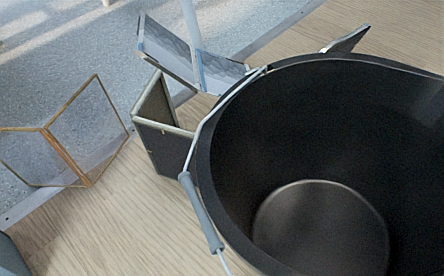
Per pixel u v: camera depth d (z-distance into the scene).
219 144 0.428
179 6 1.087
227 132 0.449
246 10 1.039
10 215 0.672
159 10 1.083
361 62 0.463
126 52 0.965
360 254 0.552
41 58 0.984
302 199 0.621
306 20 0.980
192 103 0.818
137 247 0.611
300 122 0.547
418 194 0.489
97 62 0.949
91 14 1.105
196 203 0.351
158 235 0.621
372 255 0.550
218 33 0.980
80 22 1.082
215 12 1.048
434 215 0.447
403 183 0.518
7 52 1.017
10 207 0.686
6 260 0.535
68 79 0.915
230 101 0.438
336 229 0.581
